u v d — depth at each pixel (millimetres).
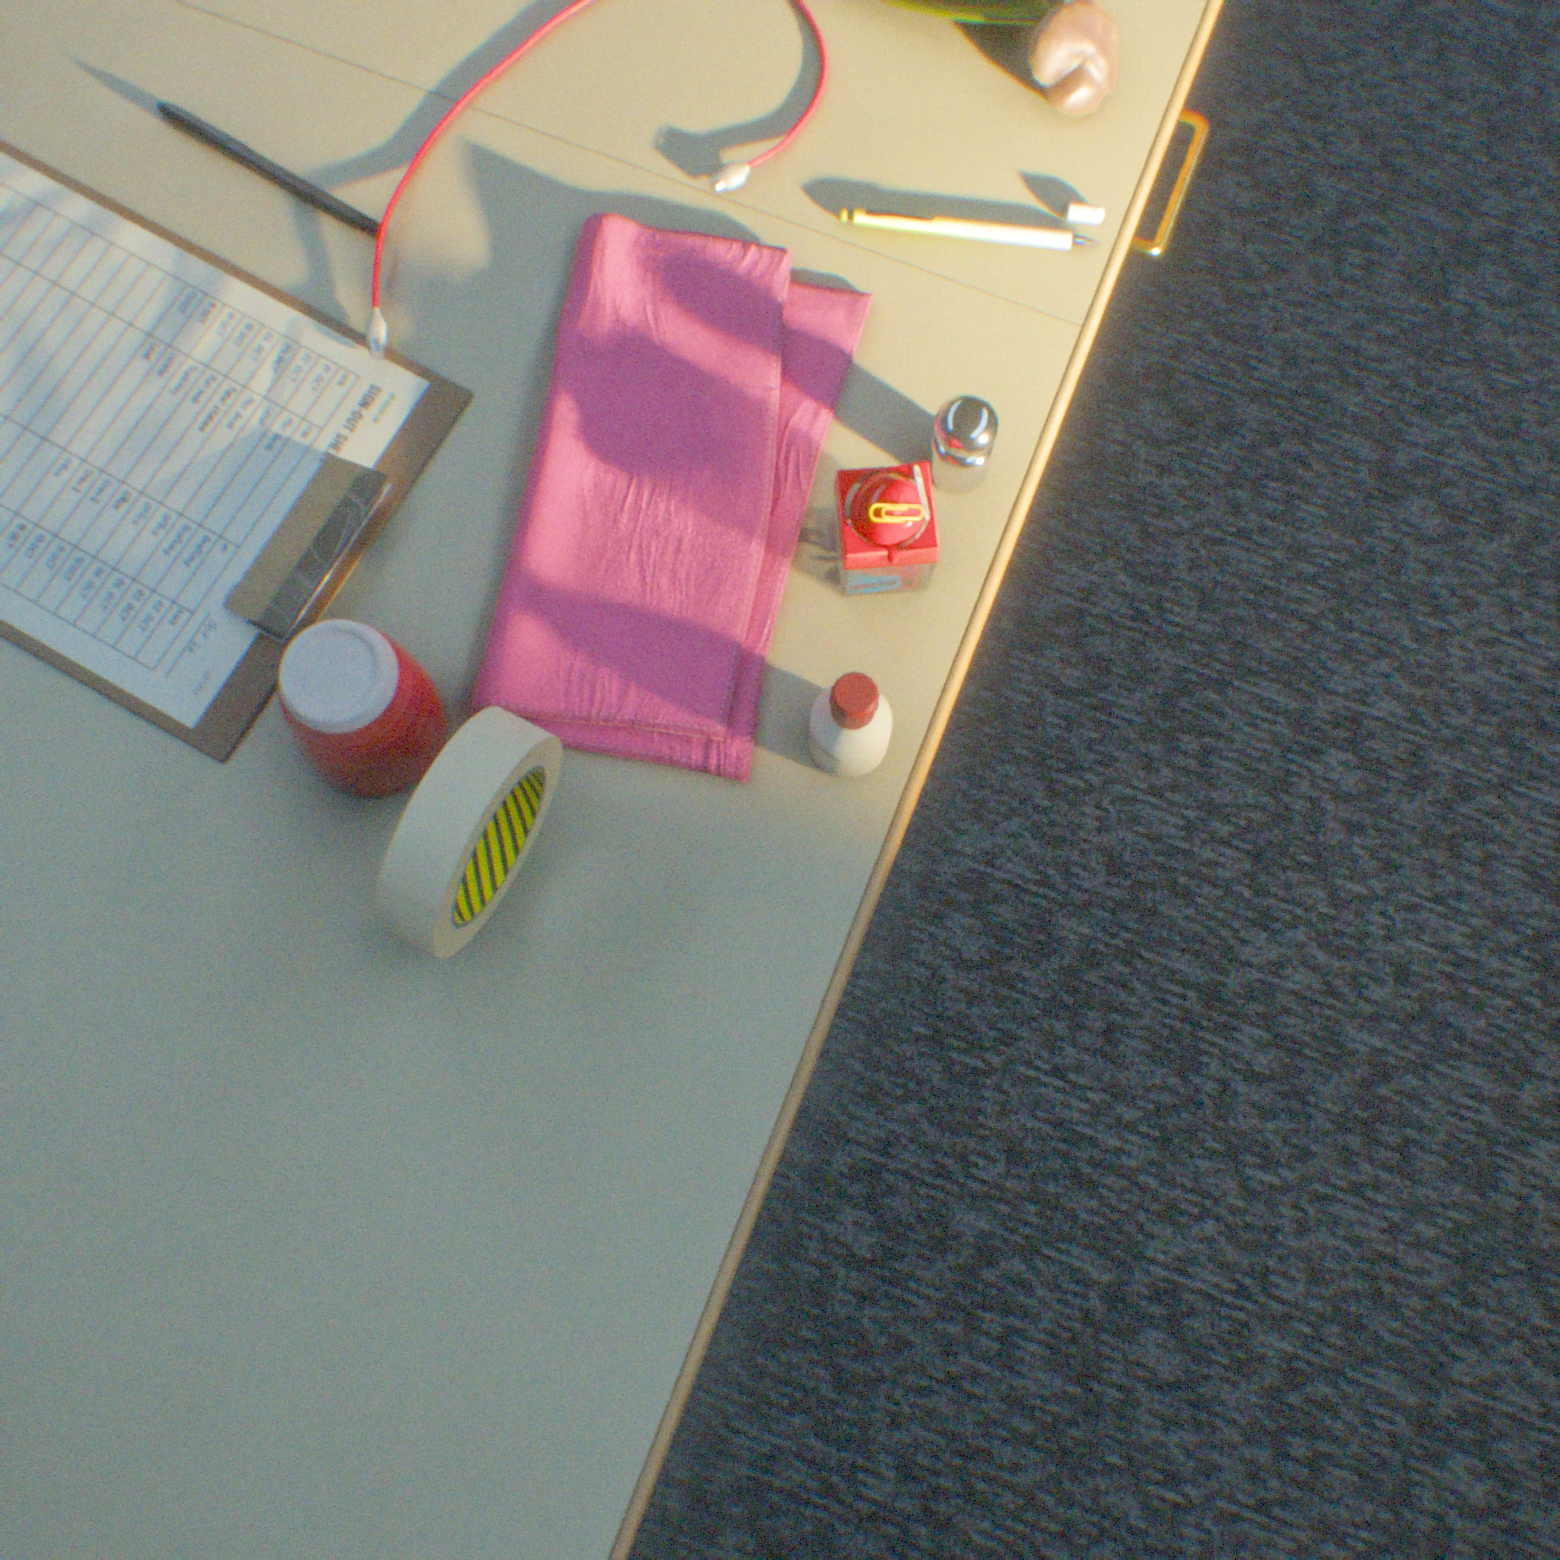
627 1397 775
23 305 906
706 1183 800
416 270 921
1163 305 2011
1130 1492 1669
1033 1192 1742
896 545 831
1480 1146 1765
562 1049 815
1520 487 1961
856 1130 1753
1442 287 2026
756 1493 1661
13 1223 788
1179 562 1926
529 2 967
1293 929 1819
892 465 840
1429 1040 1792
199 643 859
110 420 890
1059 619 1905
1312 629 1909
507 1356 778
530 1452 767
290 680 770
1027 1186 1743
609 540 872
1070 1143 1755
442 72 954
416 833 729
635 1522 763
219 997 817
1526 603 1923
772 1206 1732
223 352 902
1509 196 2061
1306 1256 1732
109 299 908
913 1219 1732
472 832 728
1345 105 2089
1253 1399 1695
